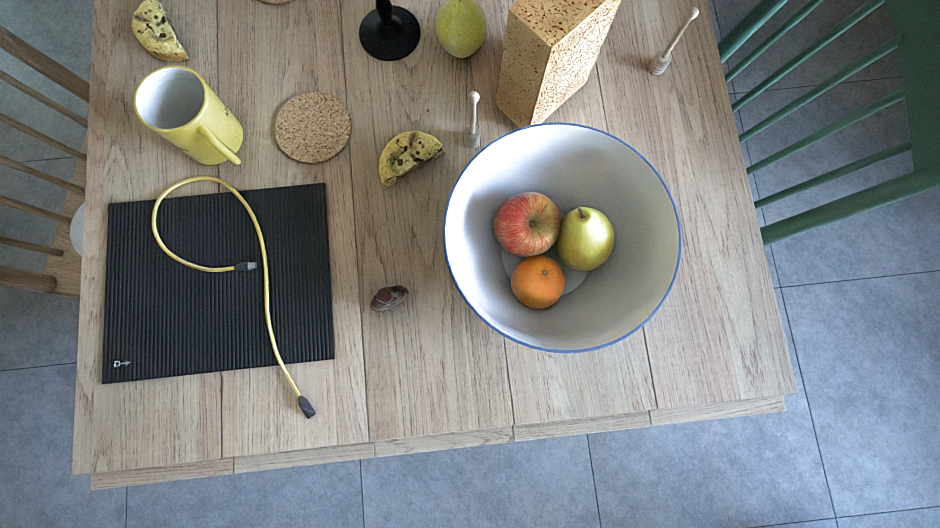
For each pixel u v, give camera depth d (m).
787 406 1.289
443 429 0.557
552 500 1.242
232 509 1.235
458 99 0.638
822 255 1.370
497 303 0.550
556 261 0.589
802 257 1.369
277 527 1.227
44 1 1.518
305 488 1.245
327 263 0.589
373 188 0.613
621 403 0.563
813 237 1.380
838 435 1.276
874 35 1.507
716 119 0.633
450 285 0.589
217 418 0.558
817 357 1.315
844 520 1.236
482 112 0.634
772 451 1.267
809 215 0.699
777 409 0.591
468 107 0.635
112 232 0.596
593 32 0.511
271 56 0.649
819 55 1.492
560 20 0.462
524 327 0.535
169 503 1.237
